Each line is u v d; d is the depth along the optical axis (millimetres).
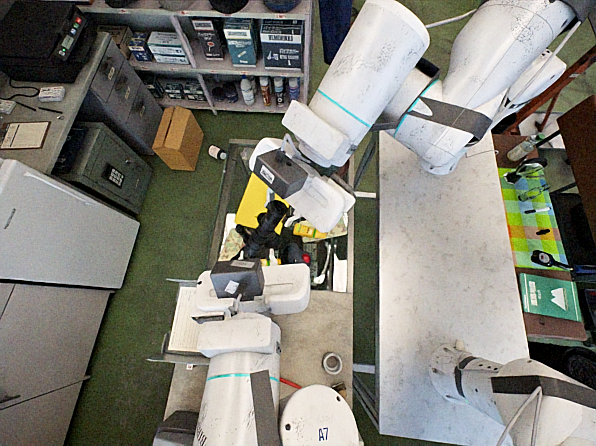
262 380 291
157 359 510
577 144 1189
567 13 281
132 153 1680
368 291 1601
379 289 800
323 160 376
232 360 300
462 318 767
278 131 2011
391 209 886
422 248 839
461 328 758
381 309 780
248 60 1614
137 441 1369
